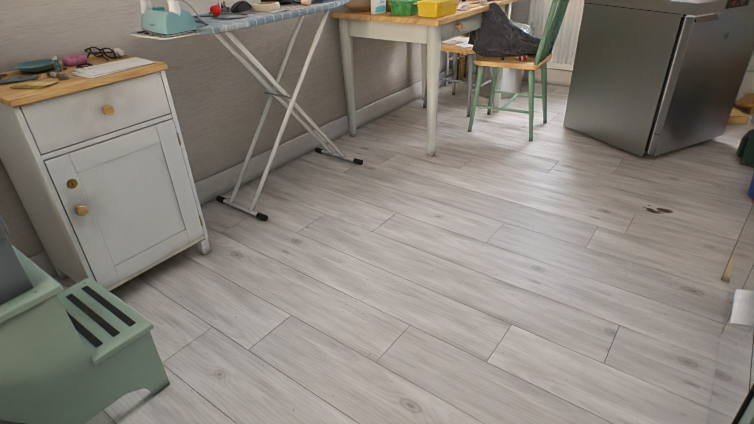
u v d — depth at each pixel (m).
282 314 1.628
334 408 1.296
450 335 1.513
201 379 1.400
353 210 2.224
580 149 2.724
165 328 1.592
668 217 2.063
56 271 1.846
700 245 1.877
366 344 1.494
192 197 1.819
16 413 1.056
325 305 1.659
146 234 1.709
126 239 1.652
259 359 1.458
